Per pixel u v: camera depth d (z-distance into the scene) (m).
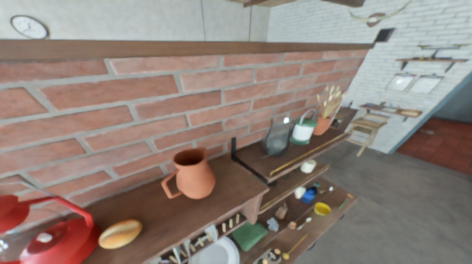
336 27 2.742
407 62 2.279
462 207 1.937
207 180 0.416
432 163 2.679
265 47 0.446
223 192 0.480
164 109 0.405
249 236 0.960
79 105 0.307
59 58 0.249
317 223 1.049
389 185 2.273
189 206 0.439
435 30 1.990
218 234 0.639
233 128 0.601
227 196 0.466
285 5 3.230
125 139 0.395
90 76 0.293
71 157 0.356
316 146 0.700
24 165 0.316
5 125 0.269
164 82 0.368
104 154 0.391
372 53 2.529
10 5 1.813
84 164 0.379
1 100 0.251
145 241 0.360
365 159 2.818
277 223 0.976
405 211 1.907
